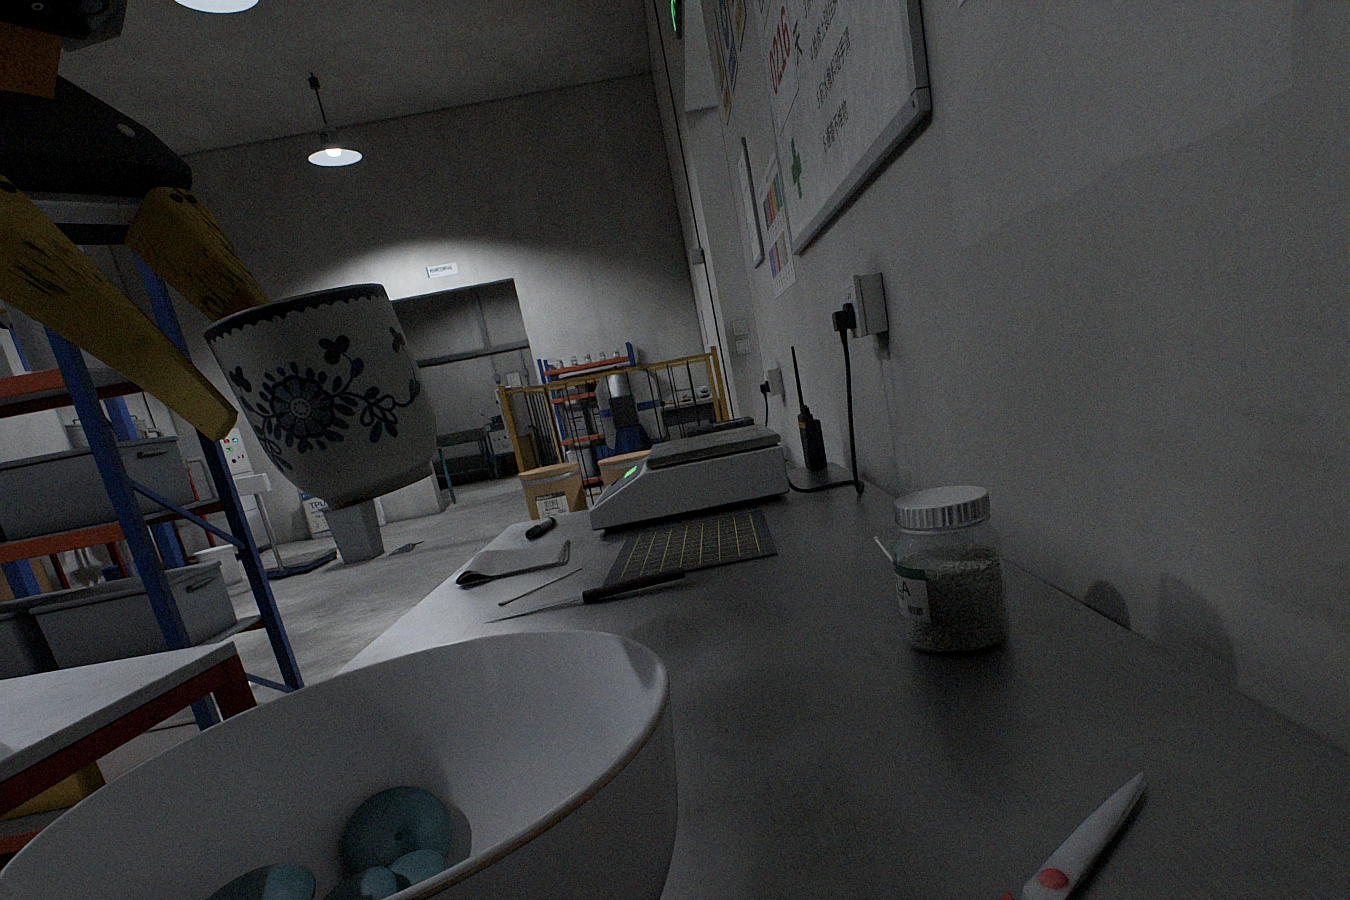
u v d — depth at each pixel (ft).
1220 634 1.591
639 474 4.140
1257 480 1.397
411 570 19.856
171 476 7.927
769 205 6.492
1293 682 1.406
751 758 1.504
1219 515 1.520
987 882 1.052
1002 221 2.215
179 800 1.058
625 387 18.477
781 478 4.132
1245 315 1.347
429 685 1.306
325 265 28.959
